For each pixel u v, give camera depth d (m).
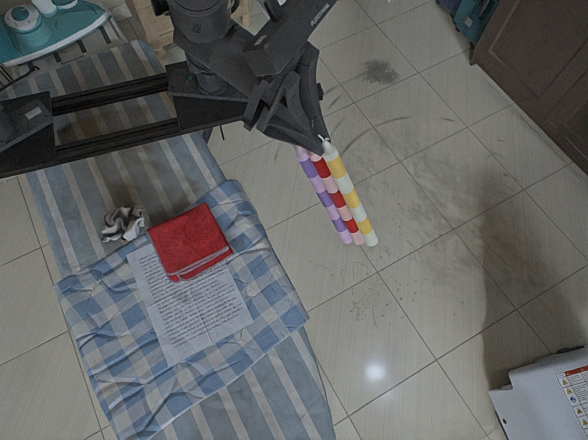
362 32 2.291
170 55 2.225
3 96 0.974
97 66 1.012
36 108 0.902
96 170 0.893
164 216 0.848
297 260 1.752
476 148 1.979
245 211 0.848
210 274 0.796
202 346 0.742
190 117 0.905
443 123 2.040
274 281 0.788
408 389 1.545
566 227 1.812
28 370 1.577
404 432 1.488
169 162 0.901
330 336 1.624
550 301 1.680
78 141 0.887
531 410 1.272
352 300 1.682
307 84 0.445
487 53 2.029
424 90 2.124
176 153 0.910
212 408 0.702
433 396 1.536
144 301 0.775
